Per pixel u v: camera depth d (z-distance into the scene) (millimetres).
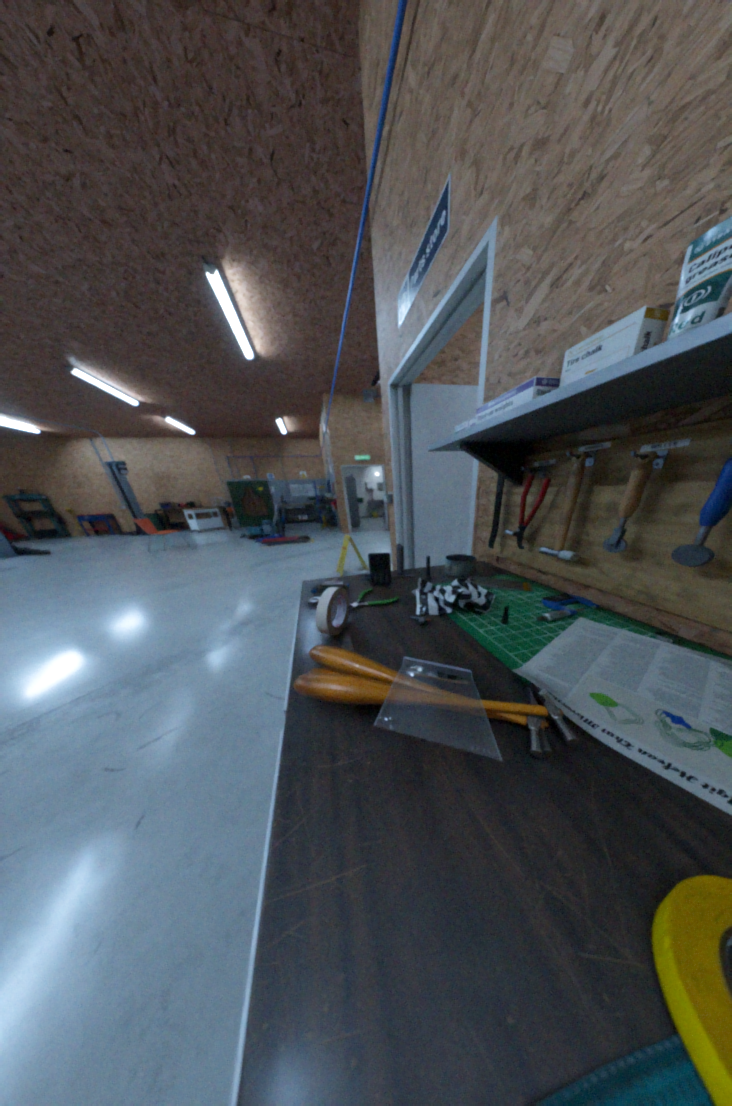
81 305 2584
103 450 7704
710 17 300
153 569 3701
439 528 1899
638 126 370
